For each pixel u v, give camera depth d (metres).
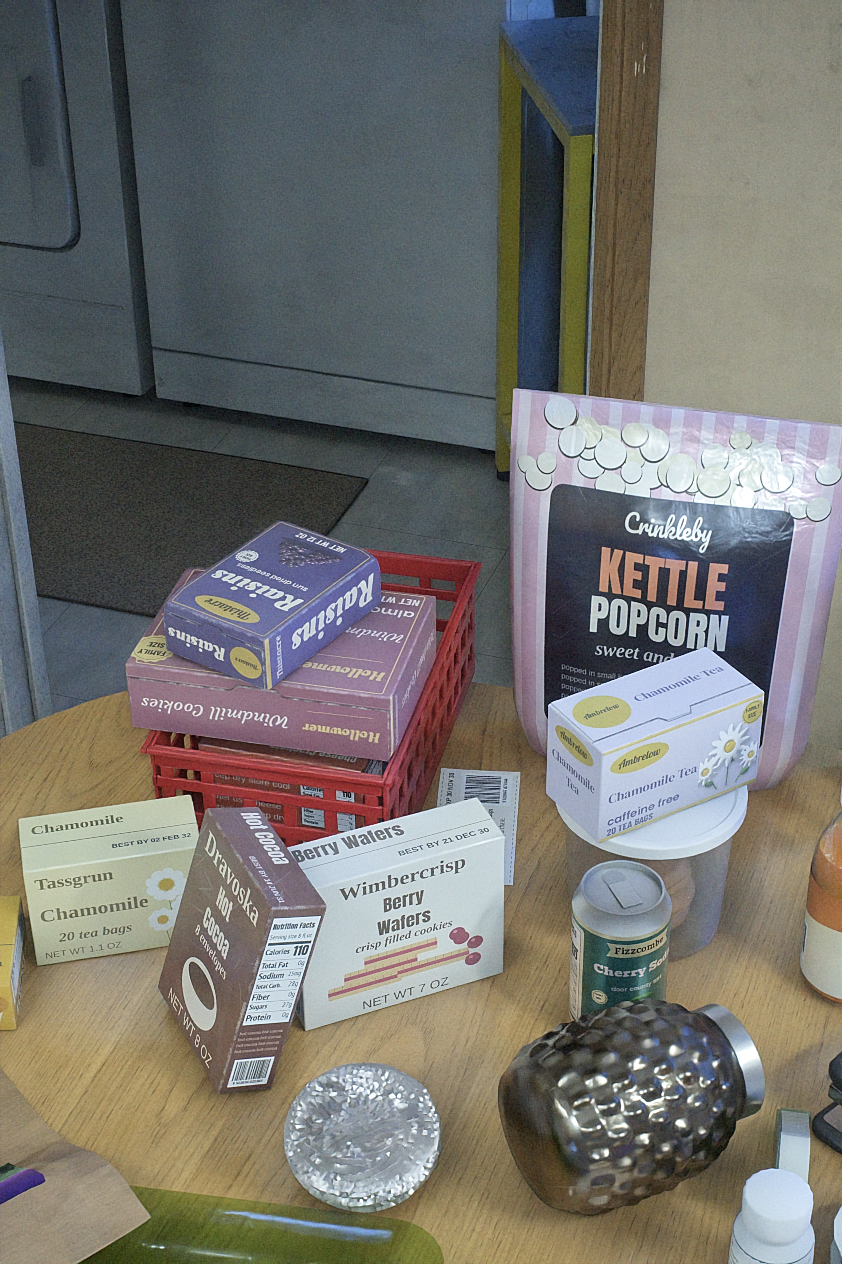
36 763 1.694
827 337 2.064
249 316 3.693
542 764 1.685
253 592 1.503
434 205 3.455
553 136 3.590
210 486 3.621
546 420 1.581
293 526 1.583
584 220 2.914
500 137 3.302
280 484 3.624
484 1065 1.405
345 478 3.639
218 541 3.465
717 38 1.943
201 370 3.792
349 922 1.396
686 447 1.556
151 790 1.662
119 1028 1.438
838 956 1.419
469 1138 1.350
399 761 1.508
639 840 1.417
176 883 1.478
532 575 1.612
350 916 1.394
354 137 3.439
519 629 1.641
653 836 1.422
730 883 1.559
